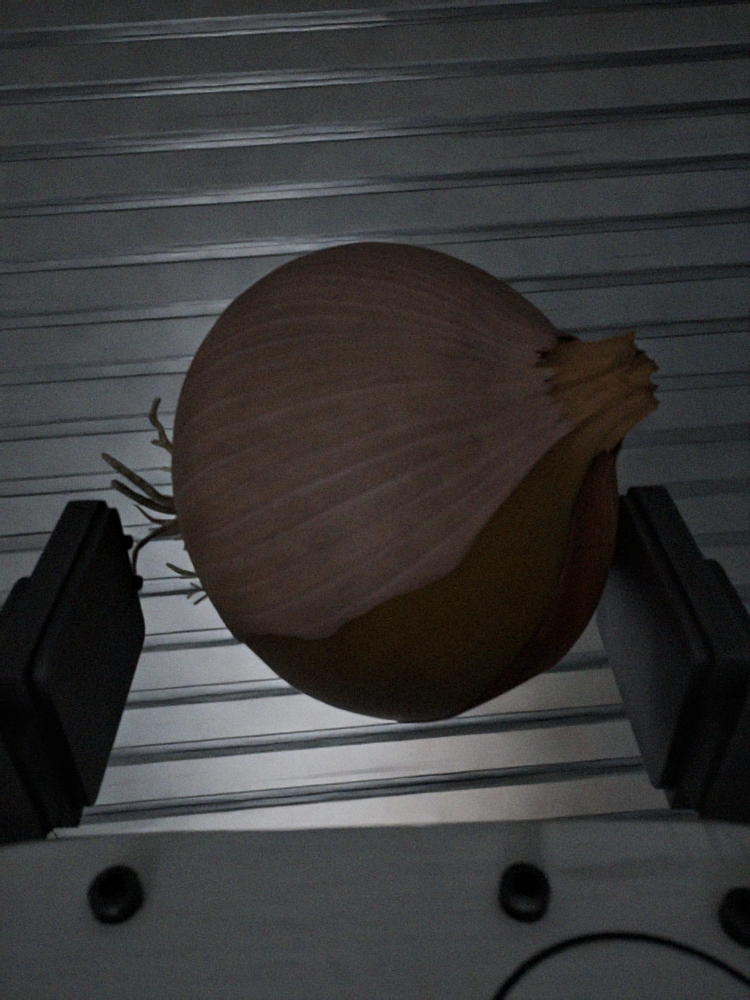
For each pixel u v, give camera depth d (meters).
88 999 0.066
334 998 0.065
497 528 0.107
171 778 0.480
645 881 0.074
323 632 0.108
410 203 0.483
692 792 0.113
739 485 0.502
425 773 0.485
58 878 0.075
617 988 0.065
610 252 0.487
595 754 0.488
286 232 0.481
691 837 0.078
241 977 0.066
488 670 0.115
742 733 0.096
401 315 0.111
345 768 0.483
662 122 0.487
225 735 0.481
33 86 0.476
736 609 0.121
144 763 0.480
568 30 0.485
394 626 0.107
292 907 0.072
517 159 0.485
